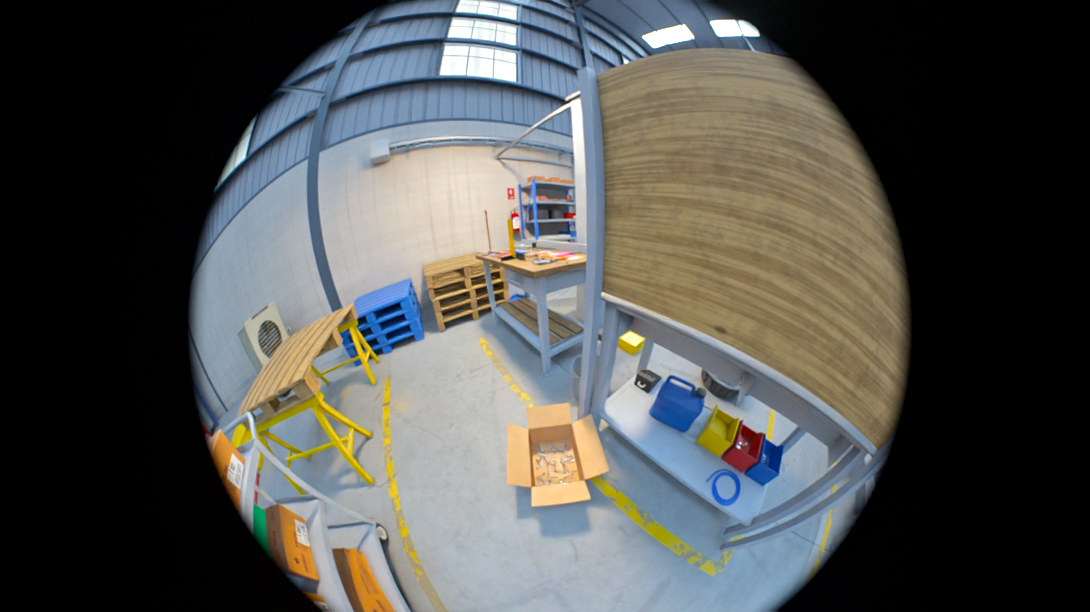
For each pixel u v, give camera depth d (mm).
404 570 240
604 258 551
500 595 266
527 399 1299
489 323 2300
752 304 256
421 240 2499
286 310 1183
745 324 279
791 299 176
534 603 241
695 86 112
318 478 423
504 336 2029
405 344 1957
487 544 499
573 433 892
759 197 167
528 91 2147
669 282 410
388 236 2137
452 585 262
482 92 1776
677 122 209
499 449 969
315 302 1607
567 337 1543
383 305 1601
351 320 1179
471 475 815
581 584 327
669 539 434
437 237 2640
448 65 1012
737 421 609
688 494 606
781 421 695
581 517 628
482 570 374
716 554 247
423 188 2147
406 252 2423
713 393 1136
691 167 250
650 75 157
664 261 402
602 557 437
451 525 553
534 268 1072
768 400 308
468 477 803
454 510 628
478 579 326
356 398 1175
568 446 972
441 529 521
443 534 500
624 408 932
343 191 1329
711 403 1069
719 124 143
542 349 1392
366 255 2015
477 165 2453
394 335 1871
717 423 723
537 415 930
